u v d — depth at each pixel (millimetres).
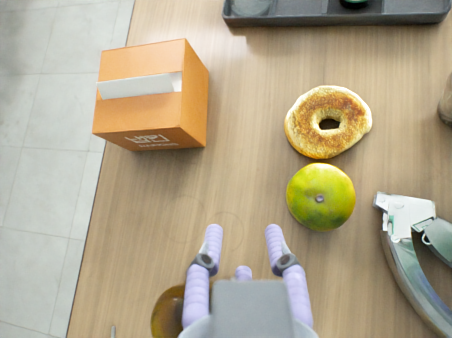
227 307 120
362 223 387
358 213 391
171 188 467
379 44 427
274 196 423
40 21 1731
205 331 141
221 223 436
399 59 416
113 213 485
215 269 211
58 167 1492
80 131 1500
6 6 1836
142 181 483
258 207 426
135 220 472
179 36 519
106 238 479
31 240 1448
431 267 359
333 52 442
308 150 396
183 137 422
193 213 450
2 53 1762
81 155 1470
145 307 440
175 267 440
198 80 446
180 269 438
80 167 1457
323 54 446
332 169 358
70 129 1519
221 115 469
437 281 355
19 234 1473
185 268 436
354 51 434
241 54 481
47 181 1492
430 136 387
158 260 449
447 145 380
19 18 1783
